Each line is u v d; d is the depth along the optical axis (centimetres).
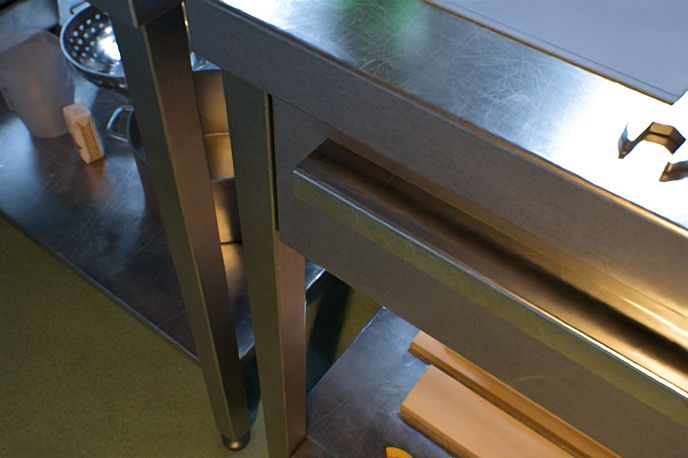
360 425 95.7
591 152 31.6
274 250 55.8
